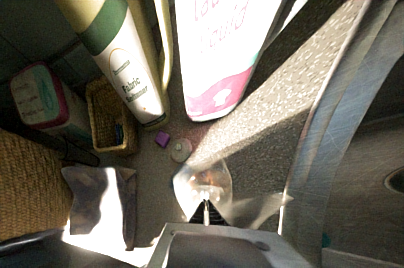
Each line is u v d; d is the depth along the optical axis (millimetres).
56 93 265
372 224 298
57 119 278
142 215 323
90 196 388
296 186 182
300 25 192
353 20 178
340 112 173
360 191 299
